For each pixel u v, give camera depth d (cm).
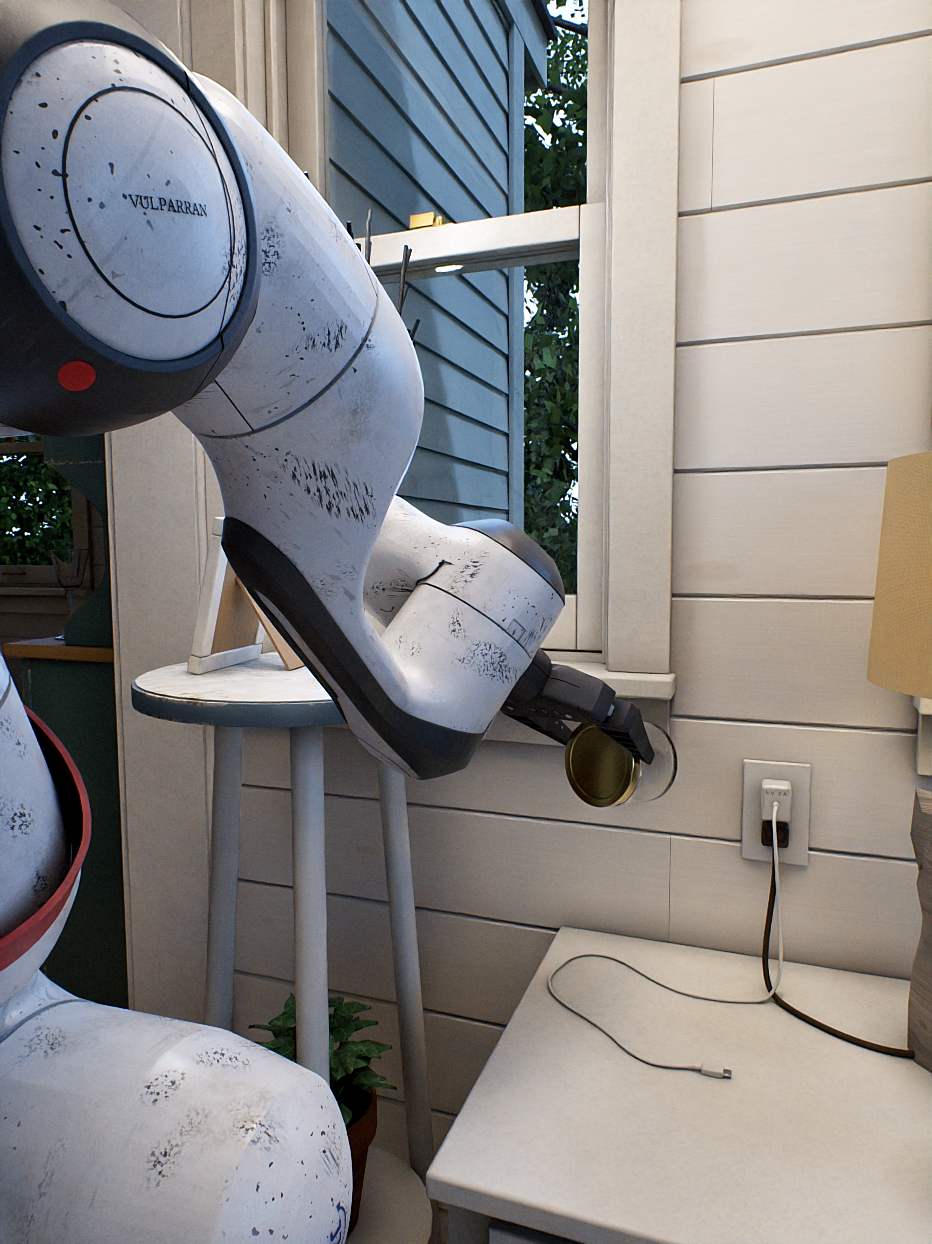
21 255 17.2
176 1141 26.6
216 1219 25.1
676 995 85.9
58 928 26.2
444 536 56.6
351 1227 88.5
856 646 88.1
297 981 75.6
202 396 32.9
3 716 24.2
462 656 52.6
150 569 117.3
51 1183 26.1
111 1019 31.8
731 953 94.7
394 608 61.1
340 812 112.0
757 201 87.9
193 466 113.3
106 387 19.8
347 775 111.2
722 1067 73.0
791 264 87.2
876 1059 75.0
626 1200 59.0
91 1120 27.2
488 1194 60.0
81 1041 30.2
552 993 86.0
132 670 119.9
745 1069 73.7
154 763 119.9
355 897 112.8
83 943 152.7
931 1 80.9
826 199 85.5
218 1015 91.7
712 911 95.8
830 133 84.9
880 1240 55.5
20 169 16.8
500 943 105.5
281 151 31.1
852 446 86.6
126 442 116.9
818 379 87.2
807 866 91.7
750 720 92.8
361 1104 93.0
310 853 75.0
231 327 22.2
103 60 18.0
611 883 99.7
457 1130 66.2
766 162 87.2
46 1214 25.6
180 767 118.4
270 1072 29.5
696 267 90.5
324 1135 28.9
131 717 120.7
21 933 23.1
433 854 107.7
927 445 84.2
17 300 17.5
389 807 92.1
